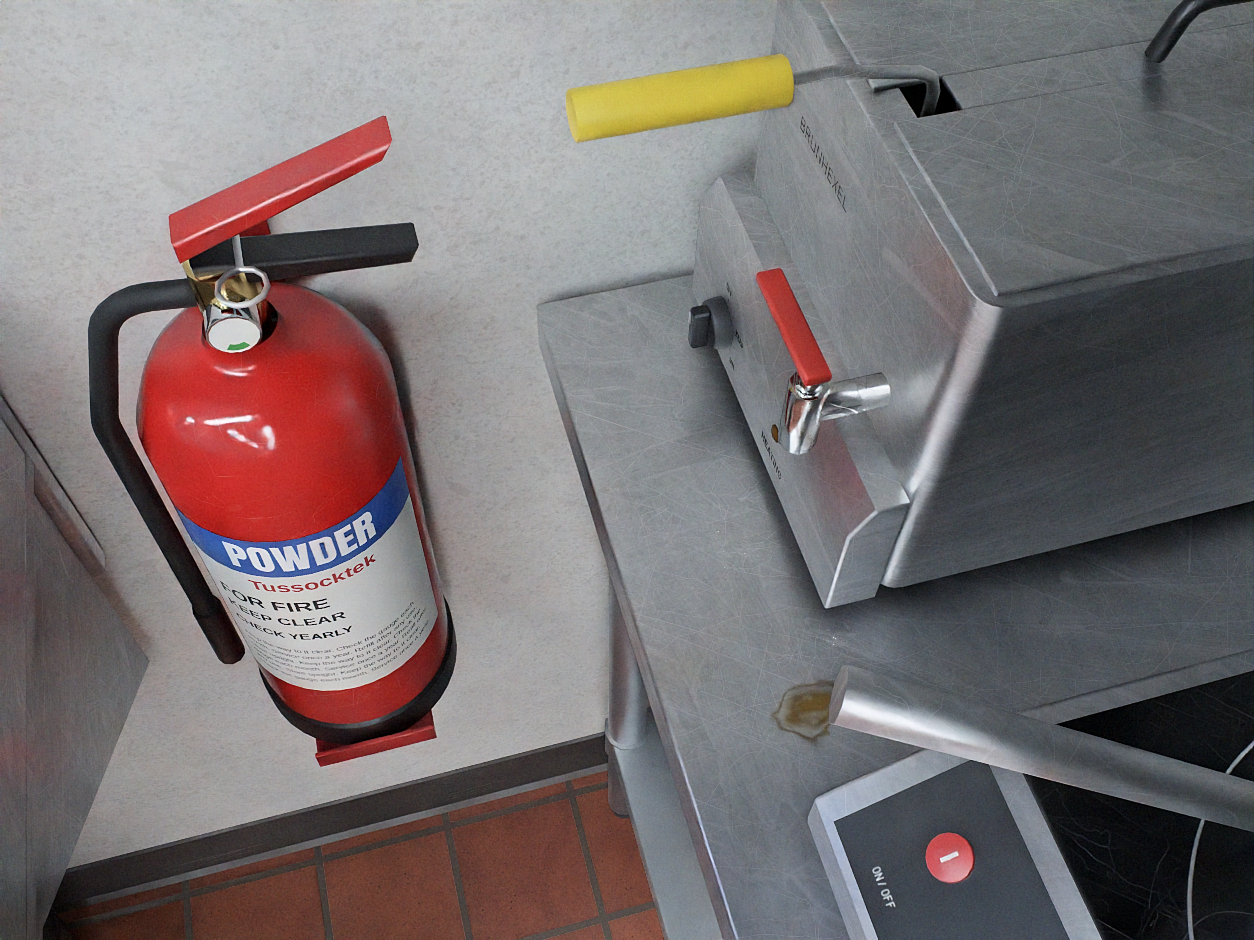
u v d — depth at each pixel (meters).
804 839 0.624
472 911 1.477
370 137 0.580
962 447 0.572
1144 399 0.582
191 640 1.081
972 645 0.688
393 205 0.746
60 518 0.863
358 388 0.675
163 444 0.661
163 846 1.418
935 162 0.534
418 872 1.503
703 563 0.716
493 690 1.328
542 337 0.830
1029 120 0.550
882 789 0.575
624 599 0.717
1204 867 0.524
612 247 0.827
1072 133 0.546
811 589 0.707
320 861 1.510
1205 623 0.698
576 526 1.102
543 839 1.528
